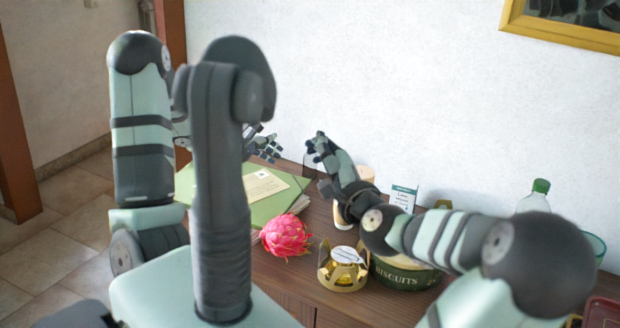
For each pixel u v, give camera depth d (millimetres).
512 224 489
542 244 466
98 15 3020
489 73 1301
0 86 2413
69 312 652
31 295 2348
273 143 1336
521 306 480
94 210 2843
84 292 2378
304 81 1561
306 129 1628
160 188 848
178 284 731
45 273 2457
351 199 802
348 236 1401
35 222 2740
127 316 709
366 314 1189
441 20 1303
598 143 1250
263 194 1452
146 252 823
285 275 1273
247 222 633
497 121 1341
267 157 1349
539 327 487
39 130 2922
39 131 2924
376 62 1429
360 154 1574
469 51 1302
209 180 577
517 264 469
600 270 1349
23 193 2676
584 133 1255
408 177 1529
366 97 1487
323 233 1405
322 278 1249
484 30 1266
